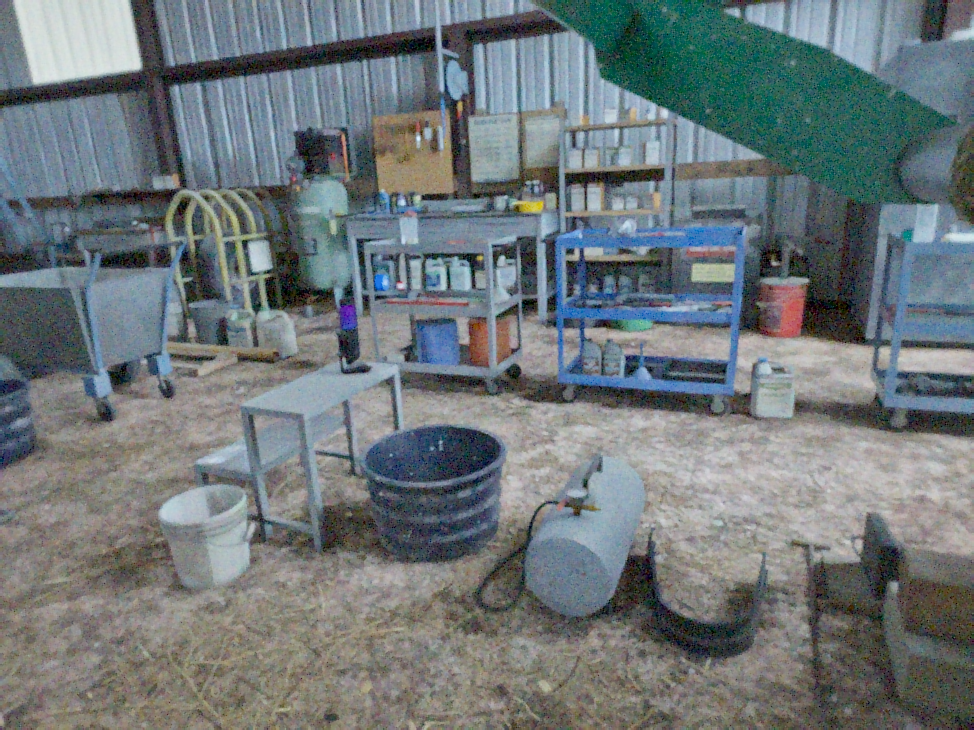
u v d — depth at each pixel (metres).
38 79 7.897
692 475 2.563
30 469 2.957
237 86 6.834
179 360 4.748
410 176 6.122
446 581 1.967
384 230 5.651
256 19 6.538
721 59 1.091
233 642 1.753
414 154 6.043
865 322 4.192
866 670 1.550
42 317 3.384
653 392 3.540
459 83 5.555
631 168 4.958
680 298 3.463
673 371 3.440
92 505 2.578
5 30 7.885
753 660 1.595
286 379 4.137
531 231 5.142
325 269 6.067
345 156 5.958
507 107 5.798
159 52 7.086
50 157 8.193
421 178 6.084
